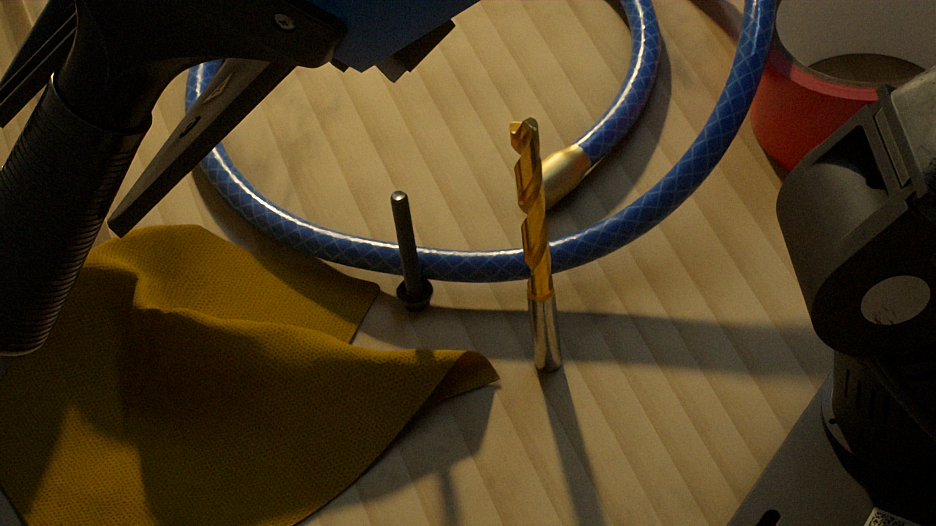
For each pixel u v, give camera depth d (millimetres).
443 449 869
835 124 925
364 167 996
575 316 914
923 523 805
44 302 558
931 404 792
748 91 916
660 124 996
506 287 931
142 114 533
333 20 491
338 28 492
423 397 875
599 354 897
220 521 852
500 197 972
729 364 886
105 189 542
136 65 519
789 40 990
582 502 842
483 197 973
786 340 892
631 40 1029
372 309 930
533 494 848
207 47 510
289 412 868
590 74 1027
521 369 896
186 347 879
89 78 523
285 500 856
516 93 1023
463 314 922
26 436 891
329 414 867
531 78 1029
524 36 1053
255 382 872
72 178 535
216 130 553
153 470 874
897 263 736
